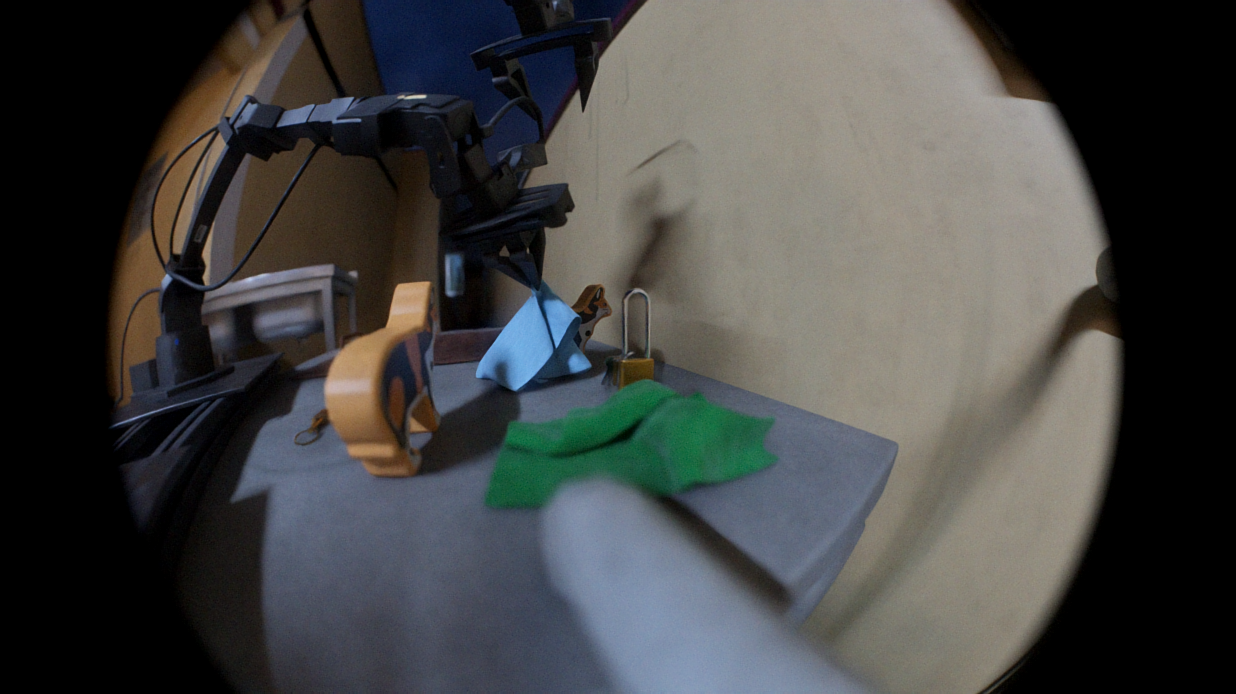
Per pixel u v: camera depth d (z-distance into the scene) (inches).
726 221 13.39
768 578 3.32
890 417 7.16
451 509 4.95
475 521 4.72
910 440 6.36
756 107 9.76
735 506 5.24
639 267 21.44
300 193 46.08
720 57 10.24
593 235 28.55
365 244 112.63
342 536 3.31
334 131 4.48
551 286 44.78
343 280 34.00
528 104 9.80
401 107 5.17
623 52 18.49
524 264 11.38
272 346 42.91
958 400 4.74
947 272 4.78
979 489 3.49
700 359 16.54
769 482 5.90
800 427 8.59
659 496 5.78
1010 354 2.89
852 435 7.50
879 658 4.38
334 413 4.01
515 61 7.98
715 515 5.04
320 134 5.32
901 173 5.29
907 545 5.62
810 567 3.46
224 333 15.87
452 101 6.18
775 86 8.37
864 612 6.28
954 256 4.41
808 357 10.37
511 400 11.67
